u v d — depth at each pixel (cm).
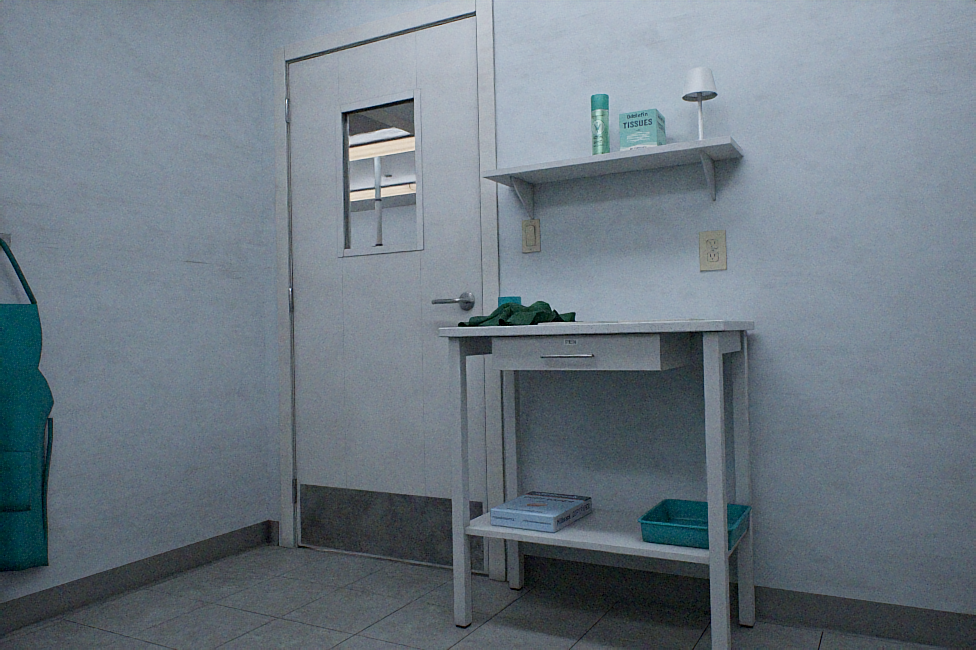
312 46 308.2
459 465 223.7
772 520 222.8
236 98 312.0
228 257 305.7
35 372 231.5
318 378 307.8
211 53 301.2
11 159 231.5
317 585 265.1
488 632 219.9
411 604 244.2
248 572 281.7
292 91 315.6
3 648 216.5
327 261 305.9
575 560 252.8
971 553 198.8
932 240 203.6
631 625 222.6
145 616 239.1
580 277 252.6
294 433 313.6
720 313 230.4
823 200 216.7
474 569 271.7
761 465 224.4
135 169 269.4
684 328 189.8
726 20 230.1
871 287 210.6
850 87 213.5
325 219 306.5
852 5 213.4
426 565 285.1
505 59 266.8
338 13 303.7
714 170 230.5
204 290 294.6
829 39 216.2
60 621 236.5
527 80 262.6
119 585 258.5
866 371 211.1
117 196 262.8
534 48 261.4
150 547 270.1
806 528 218.3
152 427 272.3
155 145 277.0
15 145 232.7
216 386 298.4
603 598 245.6
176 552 279.2
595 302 250.0
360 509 296.8
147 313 271.9
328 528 304.6
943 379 202.1
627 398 244.5
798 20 220.2
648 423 241.1
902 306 206.9
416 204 284.6
